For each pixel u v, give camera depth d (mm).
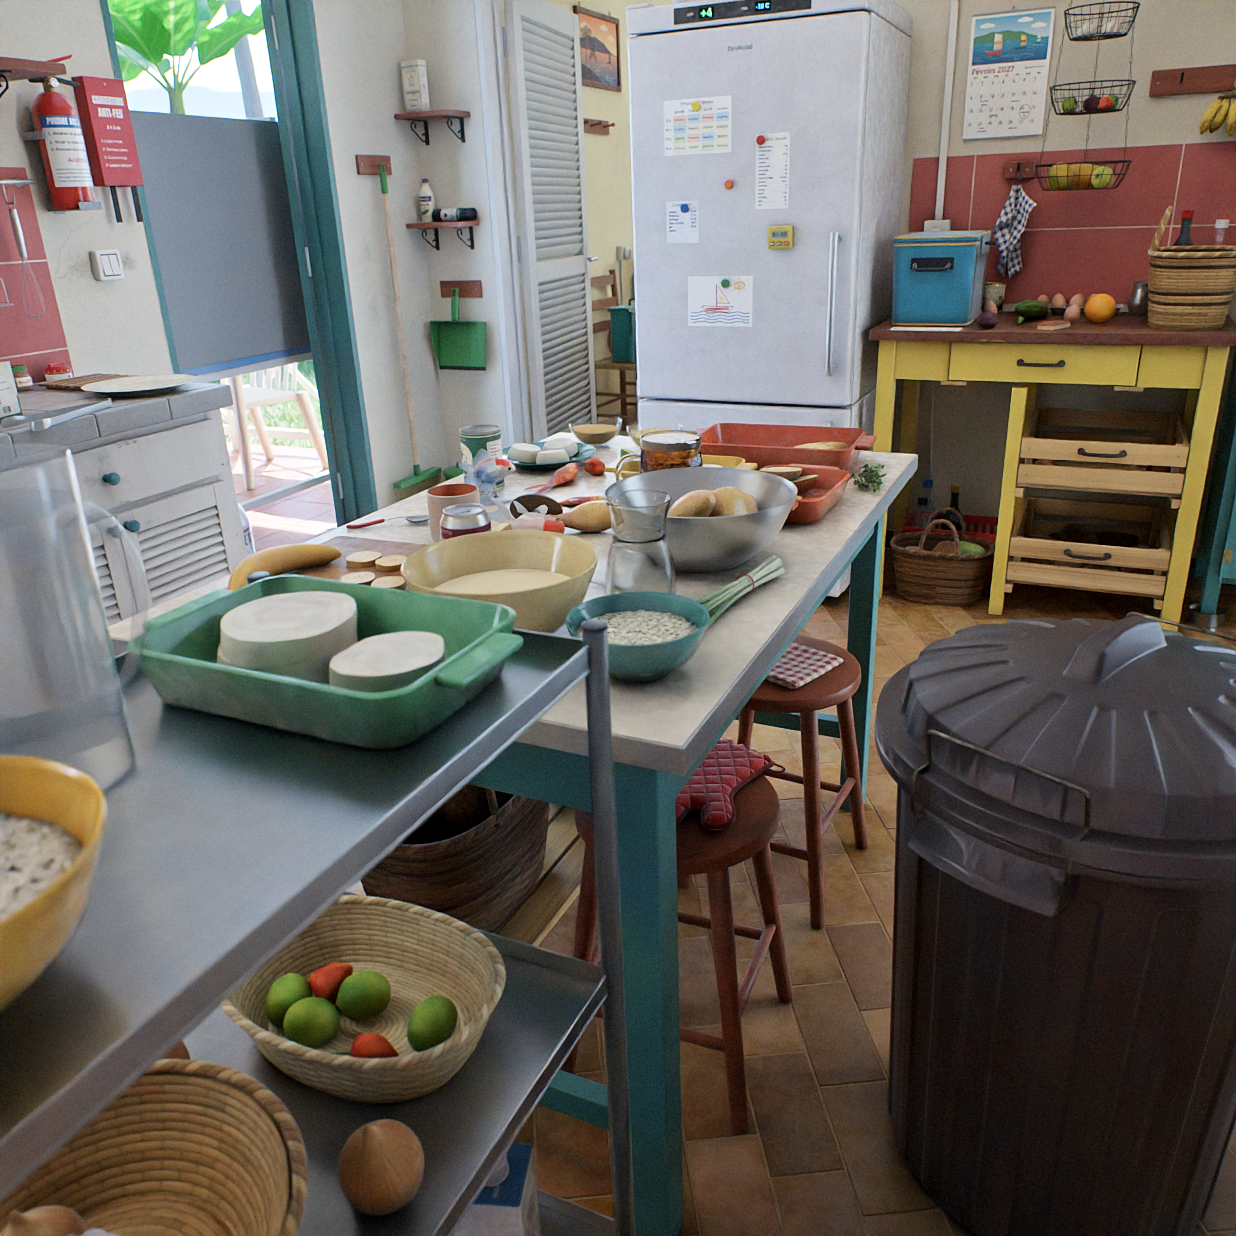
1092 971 1075
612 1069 1044
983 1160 1254
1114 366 2844
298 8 3523
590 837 1404
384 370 4130
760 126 2890
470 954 990
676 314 3191
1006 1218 1265
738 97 2887
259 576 1018
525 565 1289
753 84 2858
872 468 1752
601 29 5373
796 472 1703
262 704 772
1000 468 3614
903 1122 1391
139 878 616
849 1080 1552
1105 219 3206
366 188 3895
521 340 4360
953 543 3300
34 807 584
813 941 1846
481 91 3929
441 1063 873
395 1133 786
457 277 4264
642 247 3161
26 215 2696
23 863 541
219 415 2691
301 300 4140
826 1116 1494
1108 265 3247
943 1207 1340
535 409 4516
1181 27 2964
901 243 3028
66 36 2743
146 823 673
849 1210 1353
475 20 3841
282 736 779
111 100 2837
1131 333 2772
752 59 2836
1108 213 3197
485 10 3844
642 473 1520
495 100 3978
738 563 1397
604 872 952
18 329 2716
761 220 2980
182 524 2601
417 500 1809
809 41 2760
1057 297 3217
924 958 1254
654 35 2927
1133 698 1087
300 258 3882
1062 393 3443
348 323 3904
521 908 1609
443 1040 923
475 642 796
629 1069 1212
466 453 1823
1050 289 3341
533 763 1114
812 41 2757
